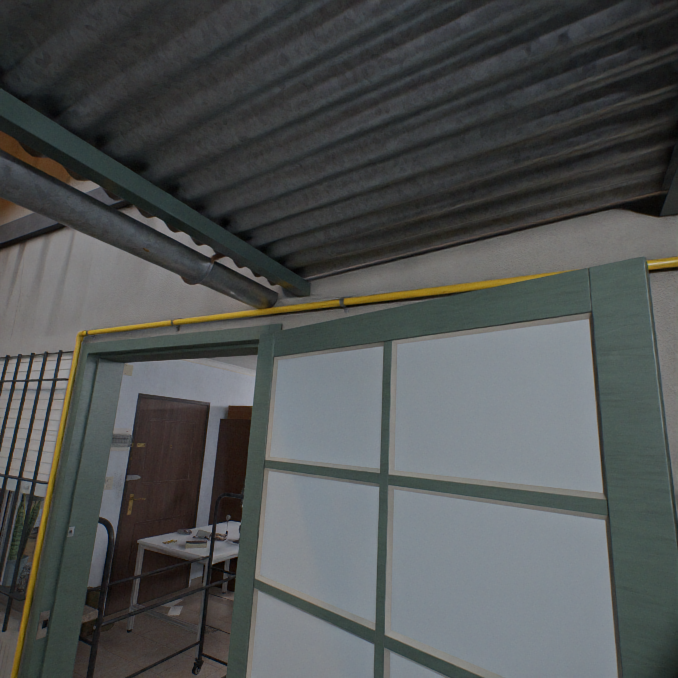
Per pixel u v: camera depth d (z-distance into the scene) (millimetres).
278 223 1002
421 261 1141
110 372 1855
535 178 833
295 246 1091
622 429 610
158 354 1652
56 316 1988
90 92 630
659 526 561
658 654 538
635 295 632
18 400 2023
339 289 1250
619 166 818
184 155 757
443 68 604
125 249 940
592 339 669
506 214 979
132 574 4202
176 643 3514
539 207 950
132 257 1796
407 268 1157
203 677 3050
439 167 807
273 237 1038
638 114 687
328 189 868
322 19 530
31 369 2029
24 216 2312
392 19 524
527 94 636
